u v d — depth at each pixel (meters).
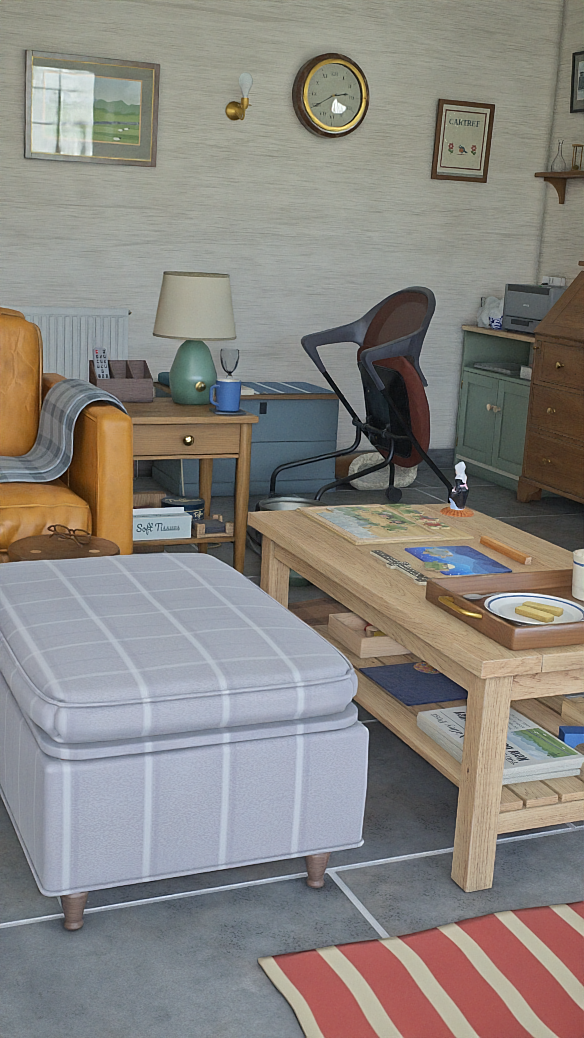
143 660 2.001
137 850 1.956
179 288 3.850
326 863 2.160
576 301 5.241
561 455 5.215
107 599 2.305
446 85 5.712
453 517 3.076
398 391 4.793
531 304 5.528
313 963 1.931
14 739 2.097
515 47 5.803
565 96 5.868
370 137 5.625
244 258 5.526
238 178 5.428
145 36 5.130
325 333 5.043
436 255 5.898
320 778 2.059
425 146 5.743
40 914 2.041
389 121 5.643
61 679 1.920
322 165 5.567
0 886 2.119
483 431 5.928
